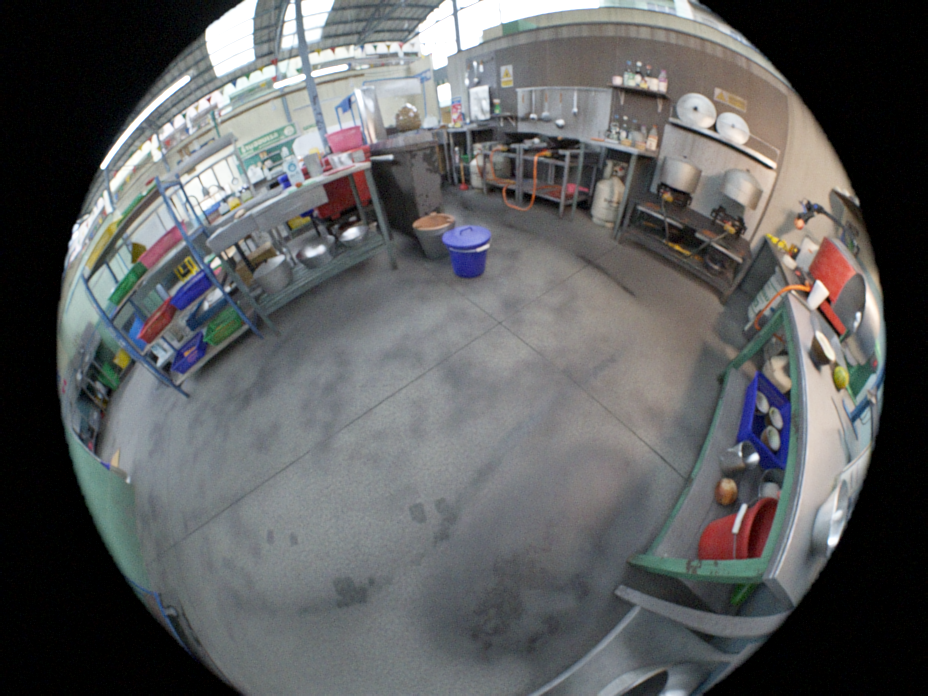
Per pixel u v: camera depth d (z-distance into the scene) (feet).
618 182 5.600
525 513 2.301
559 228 6.628
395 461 2.784
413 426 3.082
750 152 2.172
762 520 0.930
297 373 3.787
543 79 5.404
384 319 4.476
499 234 6.456
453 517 2.332
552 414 3.042
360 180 5.101
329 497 2.467
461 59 6.593
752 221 3.379
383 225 4.699
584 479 2.459
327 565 1.907
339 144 4.718
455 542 2.150
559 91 5.412
